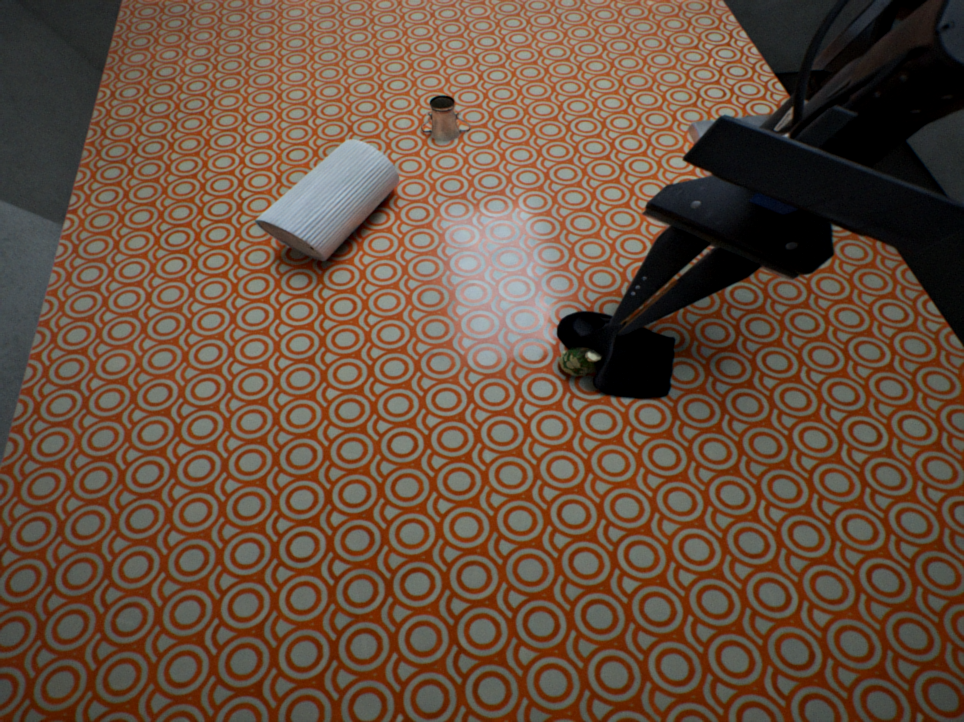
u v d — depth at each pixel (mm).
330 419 319
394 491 297
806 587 269
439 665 257
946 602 264
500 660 257
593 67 470
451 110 393
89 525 293
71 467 309
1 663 262
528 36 494
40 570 282
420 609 269
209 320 354
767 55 1555
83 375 337
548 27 500
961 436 304
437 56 483
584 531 284
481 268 369
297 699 252
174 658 261
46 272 474
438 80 467
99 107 462
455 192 403
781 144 152
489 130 435
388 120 444
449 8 519
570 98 451
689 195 219
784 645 257
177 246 385
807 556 276
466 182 408
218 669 259
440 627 265
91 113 1311
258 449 311
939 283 1277
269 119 448
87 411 325
